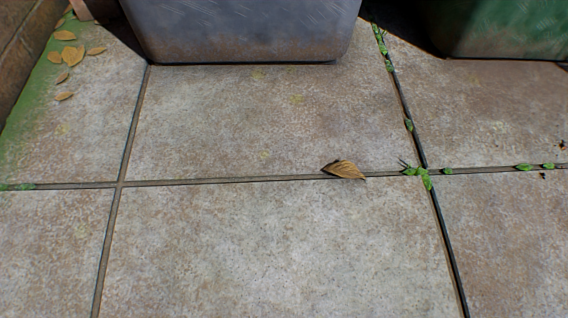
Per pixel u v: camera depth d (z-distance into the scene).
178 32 0.489
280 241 0.400
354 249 0.395
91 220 0.412
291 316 0.354
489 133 0.493
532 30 0.506
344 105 0.522
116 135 0.484
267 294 0.367
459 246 0.398
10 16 0.497
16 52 0.521
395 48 0.600
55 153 0.466
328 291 0.368
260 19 0.472
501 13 0.475
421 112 0.514
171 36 0.495
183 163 0.461
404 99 0.530
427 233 0.405
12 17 0.503
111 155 0.464
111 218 0.421
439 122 0.503
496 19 0.486
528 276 0.375
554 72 0.577
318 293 0.367
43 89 0.537
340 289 0.370
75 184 0.447
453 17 0.508
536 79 0.567
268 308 0.358
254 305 0.360
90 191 0.435
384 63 0.579
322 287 0.371
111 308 0.355
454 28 0.520
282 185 0.441
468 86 0.546
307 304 0.361
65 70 0.565
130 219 0.414
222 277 0.376
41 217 0.412
